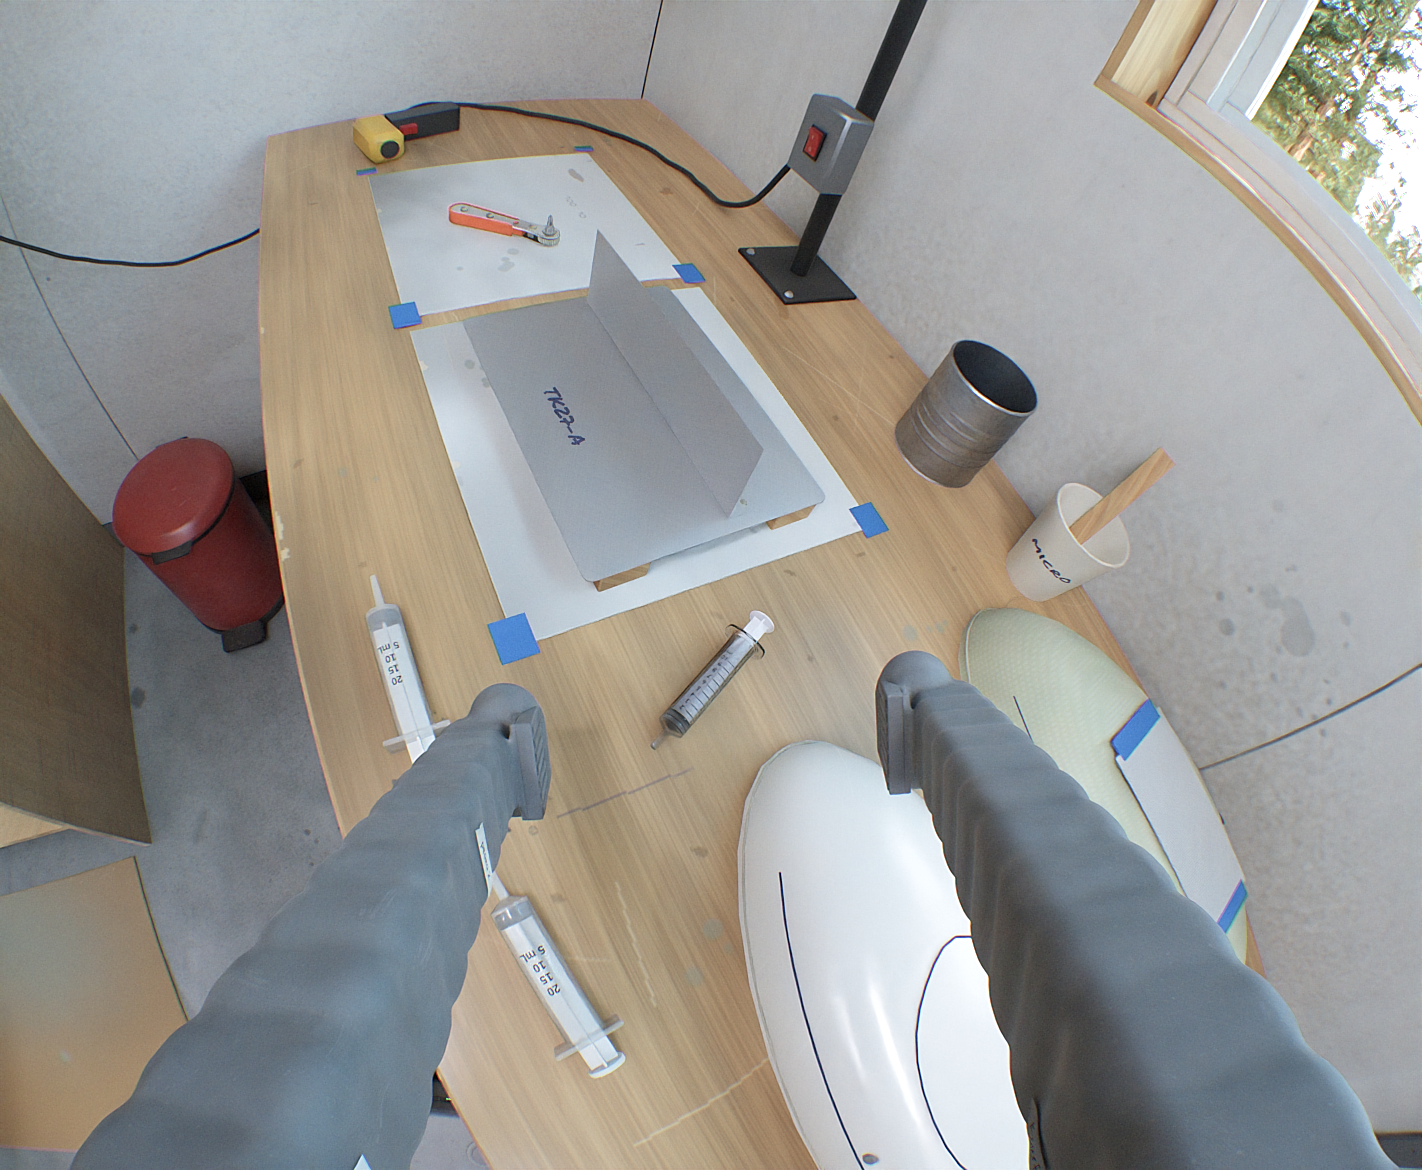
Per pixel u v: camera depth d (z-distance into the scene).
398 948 0.079
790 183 0.664
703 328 0.536
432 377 0.445
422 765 0.171
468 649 0.351
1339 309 0.222
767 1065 0.266
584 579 0.387
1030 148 0.392
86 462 0.905
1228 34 0.224
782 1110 0.253
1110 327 0.398
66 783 0.671
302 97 0.626
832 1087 0.227
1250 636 0.353
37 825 0.679
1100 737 0.329
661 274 0.567
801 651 0.395
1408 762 0.216
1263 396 0.301
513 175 0.624
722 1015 0.277
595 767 0.333
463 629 0.356
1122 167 0.330
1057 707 0.346
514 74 0.749
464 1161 0.590
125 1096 0.584
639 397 0.448
